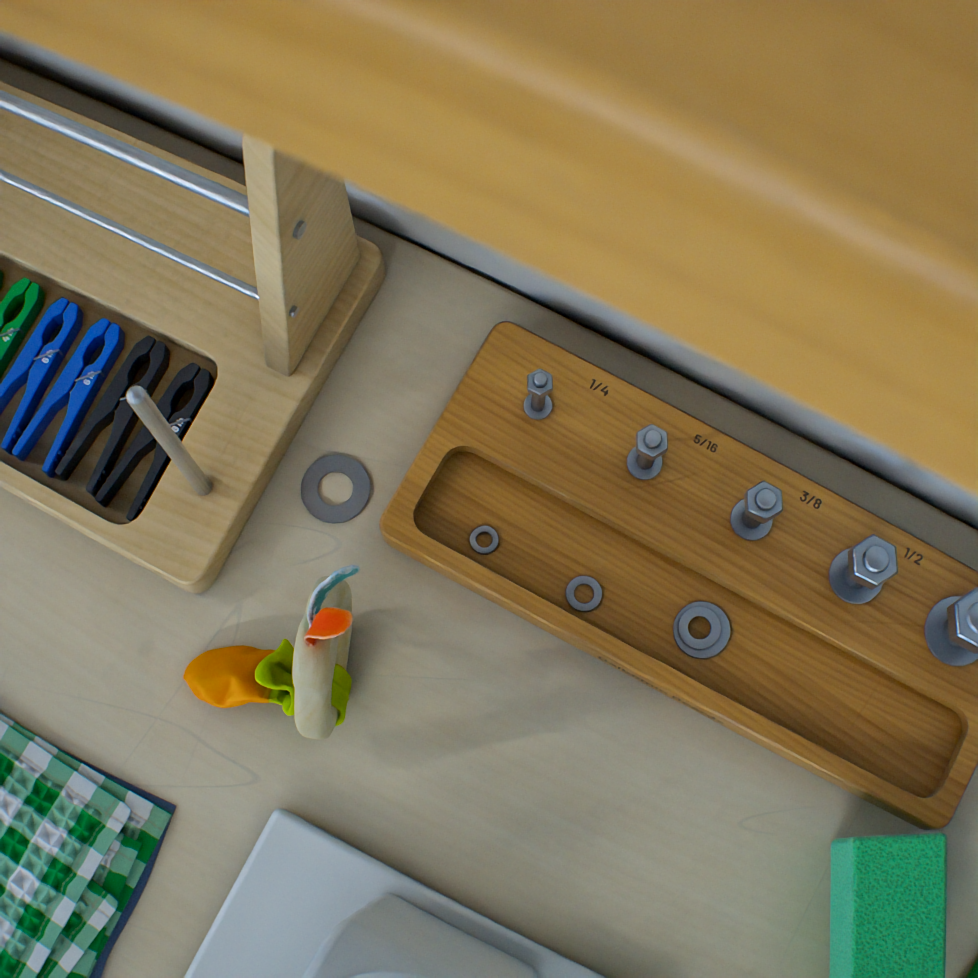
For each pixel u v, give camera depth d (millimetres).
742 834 636
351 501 671
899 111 59
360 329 695
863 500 676
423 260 704
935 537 672
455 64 61
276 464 670
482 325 696
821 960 621
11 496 671
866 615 641
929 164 58
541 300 702
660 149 59
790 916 626
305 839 617
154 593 660
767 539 649
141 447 656
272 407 659
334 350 674
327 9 61
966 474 73
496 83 61
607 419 662
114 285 674
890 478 682
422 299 699
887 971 576
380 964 463
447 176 72
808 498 654
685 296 71
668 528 650
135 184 689
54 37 79
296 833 618
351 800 638
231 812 635
